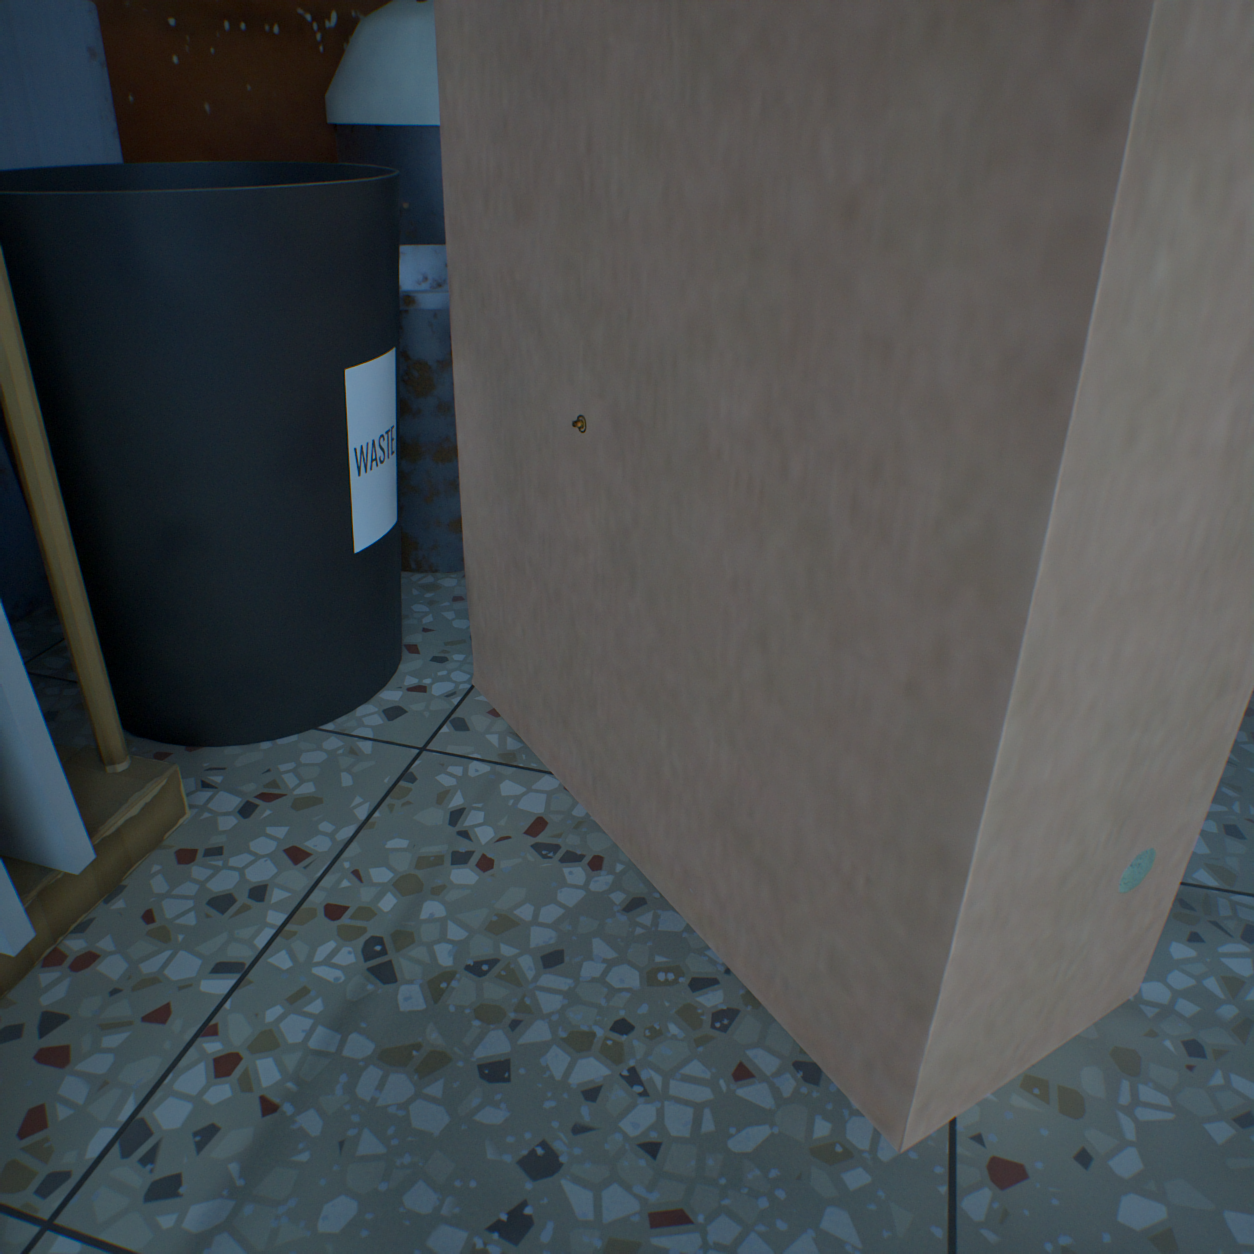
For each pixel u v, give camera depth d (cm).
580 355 43.3
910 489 28.2
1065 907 34.6
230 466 49.1
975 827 28.9
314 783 54.9
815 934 37.5
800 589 33.6
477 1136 36.4
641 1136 36.6
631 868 49.7
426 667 66.3
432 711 61.7
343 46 148.1
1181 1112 37.7
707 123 32.5
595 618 47.5
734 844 41.1
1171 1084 38.8
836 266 28.6
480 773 56.2
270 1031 40.2
